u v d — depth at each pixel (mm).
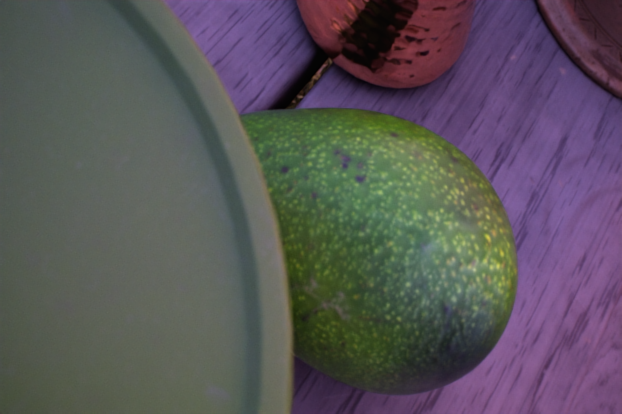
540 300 254
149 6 113
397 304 167
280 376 99
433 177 174
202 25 251
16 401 90
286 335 101
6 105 103
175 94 111
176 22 113
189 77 111
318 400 218
